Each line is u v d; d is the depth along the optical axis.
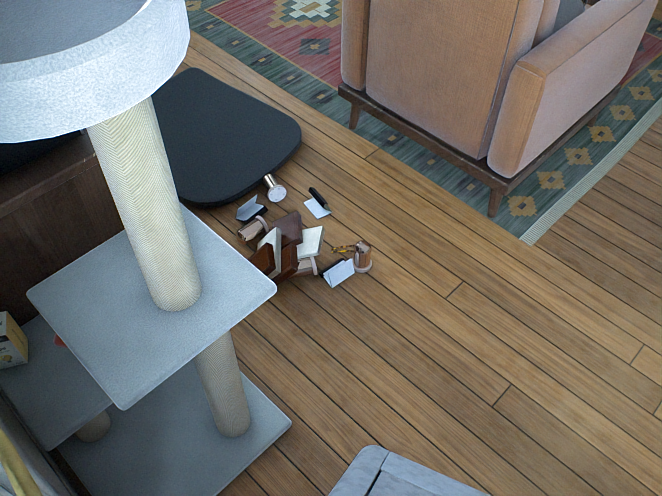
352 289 1.869
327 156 2.259
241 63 2.641
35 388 1.223
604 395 1.649
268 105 2.387
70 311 1.039
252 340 1.747
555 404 1.631
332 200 2.112
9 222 1.152
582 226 2.052
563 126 1.933
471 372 1.691
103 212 1.318
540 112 1.691
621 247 1.994
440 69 1.799
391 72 1.959
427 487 0.796
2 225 1.144
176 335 1.012
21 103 0.562
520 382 1.672
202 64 2.633
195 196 2.054
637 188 2.176
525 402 1.634
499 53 1.624
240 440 1.524
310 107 2.447
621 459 1.534
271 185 2.072
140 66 0.613
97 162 1.204
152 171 0.801
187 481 1.455
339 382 1.665
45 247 1.252
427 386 1.661
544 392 1.653
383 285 1.882
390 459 0.849
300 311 1.813
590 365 1.709
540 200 2.123
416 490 0.776
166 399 1.592
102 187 1.276
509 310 1.826
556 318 1.810
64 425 1.174
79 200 1.250
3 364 1.238
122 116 0.717
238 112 2.355
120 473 1.464
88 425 1.446
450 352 1.731
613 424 1.595
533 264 1.942
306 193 2.132
